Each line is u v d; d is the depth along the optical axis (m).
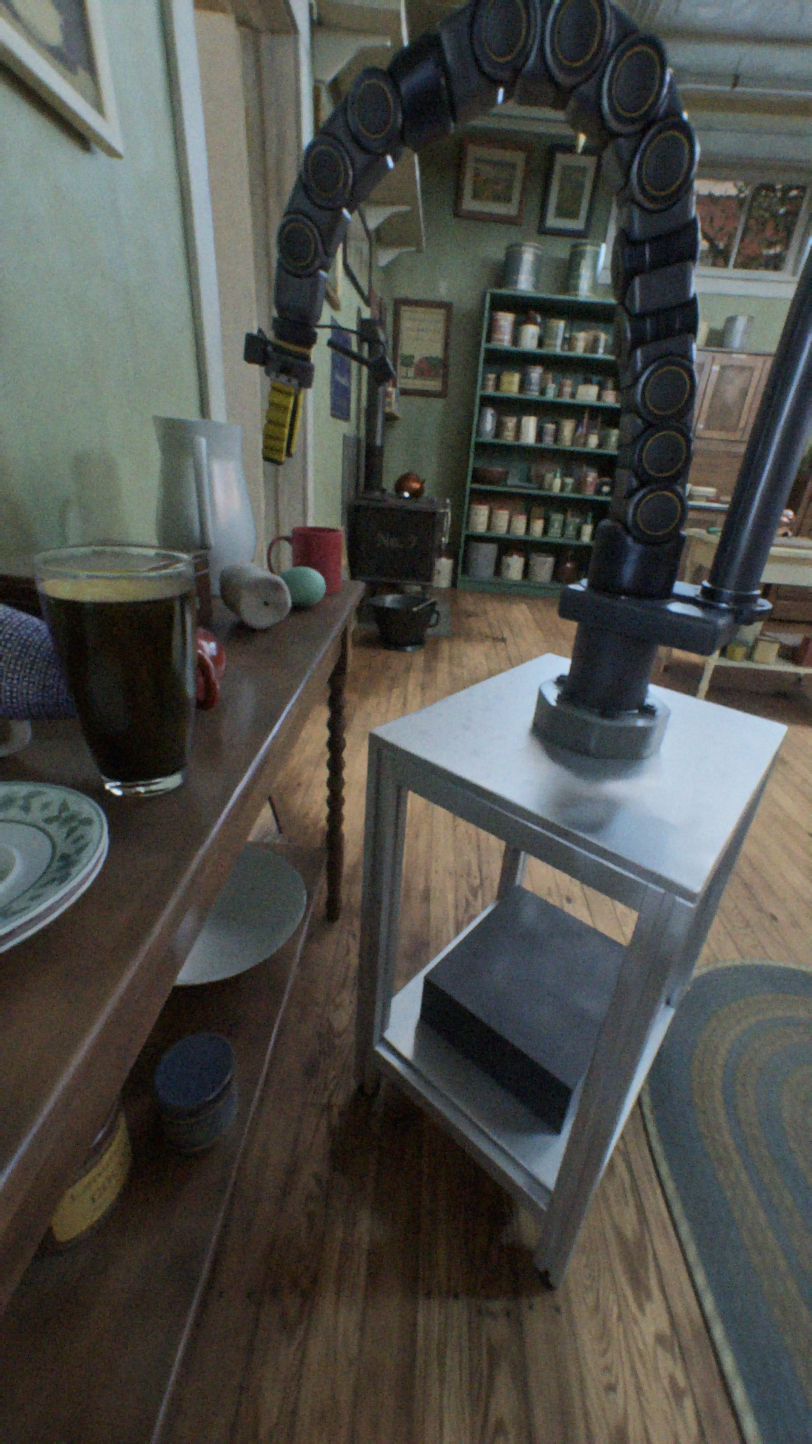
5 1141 0.199
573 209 3.811
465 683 2.713
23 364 0.697
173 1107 0.645
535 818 0.554
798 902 1.496
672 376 0.538
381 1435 0.653
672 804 0.586
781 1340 0.747
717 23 3.060
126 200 0.888
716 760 0.685
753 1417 0.688
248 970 0.917
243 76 1.680
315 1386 0.679
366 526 3.201
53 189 0.735
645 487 0.574
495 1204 0.841
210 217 1.134
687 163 0.474
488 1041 0.830
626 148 0.474
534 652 3.237
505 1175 0.757
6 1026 0.234
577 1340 0.729
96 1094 0.300
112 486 0.897
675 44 3.216
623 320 0.536
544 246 3.915
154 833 0.349
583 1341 0.729
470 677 2.791
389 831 0.715
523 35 0.445
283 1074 0.982
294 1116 0.924
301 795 1.751
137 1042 0.340
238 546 0.836
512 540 4.704
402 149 0.510
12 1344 0.547
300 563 0.898
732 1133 0.957
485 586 4.533
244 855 1.035
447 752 0.647
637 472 0.577
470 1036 0.854
